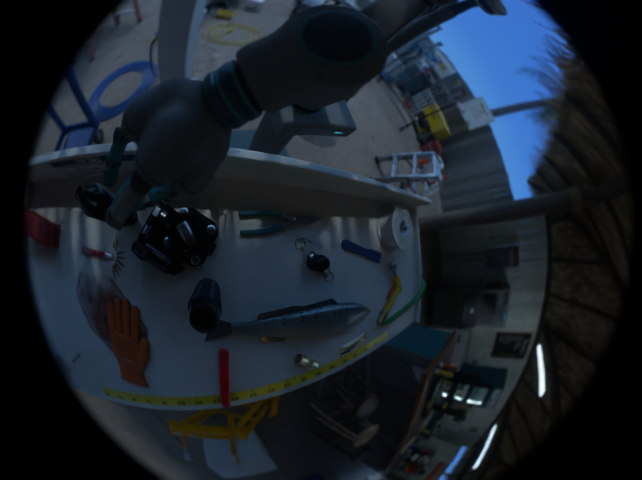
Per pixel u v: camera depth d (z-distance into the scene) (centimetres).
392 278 63.5
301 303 40.5
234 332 28.3
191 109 7.8
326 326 37.8
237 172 30.8
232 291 31.5
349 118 59.8
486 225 245.3
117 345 10.7
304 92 10.3
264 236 37.5
